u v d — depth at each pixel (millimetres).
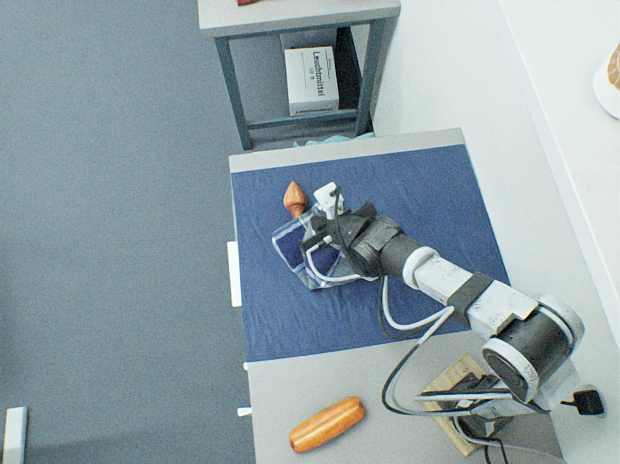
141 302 1864
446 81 1156
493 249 983
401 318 931
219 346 1796
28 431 1688
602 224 370
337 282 948
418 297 947
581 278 717
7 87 2271
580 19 450
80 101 2234
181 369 1765
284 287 957
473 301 527
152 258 1933
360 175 1052
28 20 2434
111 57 2333
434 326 535
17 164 2108
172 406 1716
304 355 906
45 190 2056
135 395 1732
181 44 2359
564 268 759
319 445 847
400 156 1070
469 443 828
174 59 2323
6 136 2165
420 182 1044
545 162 773
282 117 1972
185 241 1959
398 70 1563
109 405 1719
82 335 1817
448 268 580
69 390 1740
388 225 660
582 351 739
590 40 441
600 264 362
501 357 478
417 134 1092
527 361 466
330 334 921
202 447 1663
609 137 400
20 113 2212
